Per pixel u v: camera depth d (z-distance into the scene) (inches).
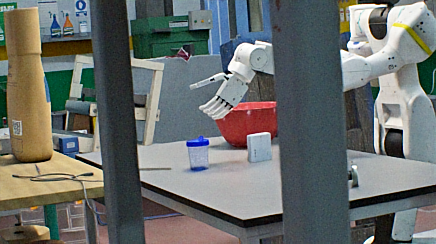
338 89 16.96
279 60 17.15
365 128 174.61
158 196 95.14
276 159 108.17
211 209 80.49
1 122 316.89
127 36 28.96
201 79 256.78
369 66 103.47
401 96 111.67
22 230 109.70
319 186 16.91
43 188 84.62
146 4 321.14
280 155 17.54
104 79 28.71
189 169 104.88
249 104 128.99
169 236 202.68
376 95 338.47
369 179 89.20
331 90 16.89
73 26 327.06
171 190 91.08
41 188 84.69
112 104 28.84
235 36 417.67
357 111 174.88
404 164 97.03
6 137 188.12
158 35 319.50
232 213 77.12
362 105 175.11
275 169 100.32
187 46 256.64
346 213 17.26
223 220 79.13
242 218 74.71
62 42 325.53
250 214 76.15
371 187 84.66
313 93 16.71
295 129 16.85
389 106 116.04
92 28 29.10
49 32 322.98
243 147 121.91
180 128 254.74
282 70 17.08
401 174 90.68
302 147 16.78
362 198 79.73
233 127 119.84
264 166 103.17
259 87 171.85
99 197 89.91
